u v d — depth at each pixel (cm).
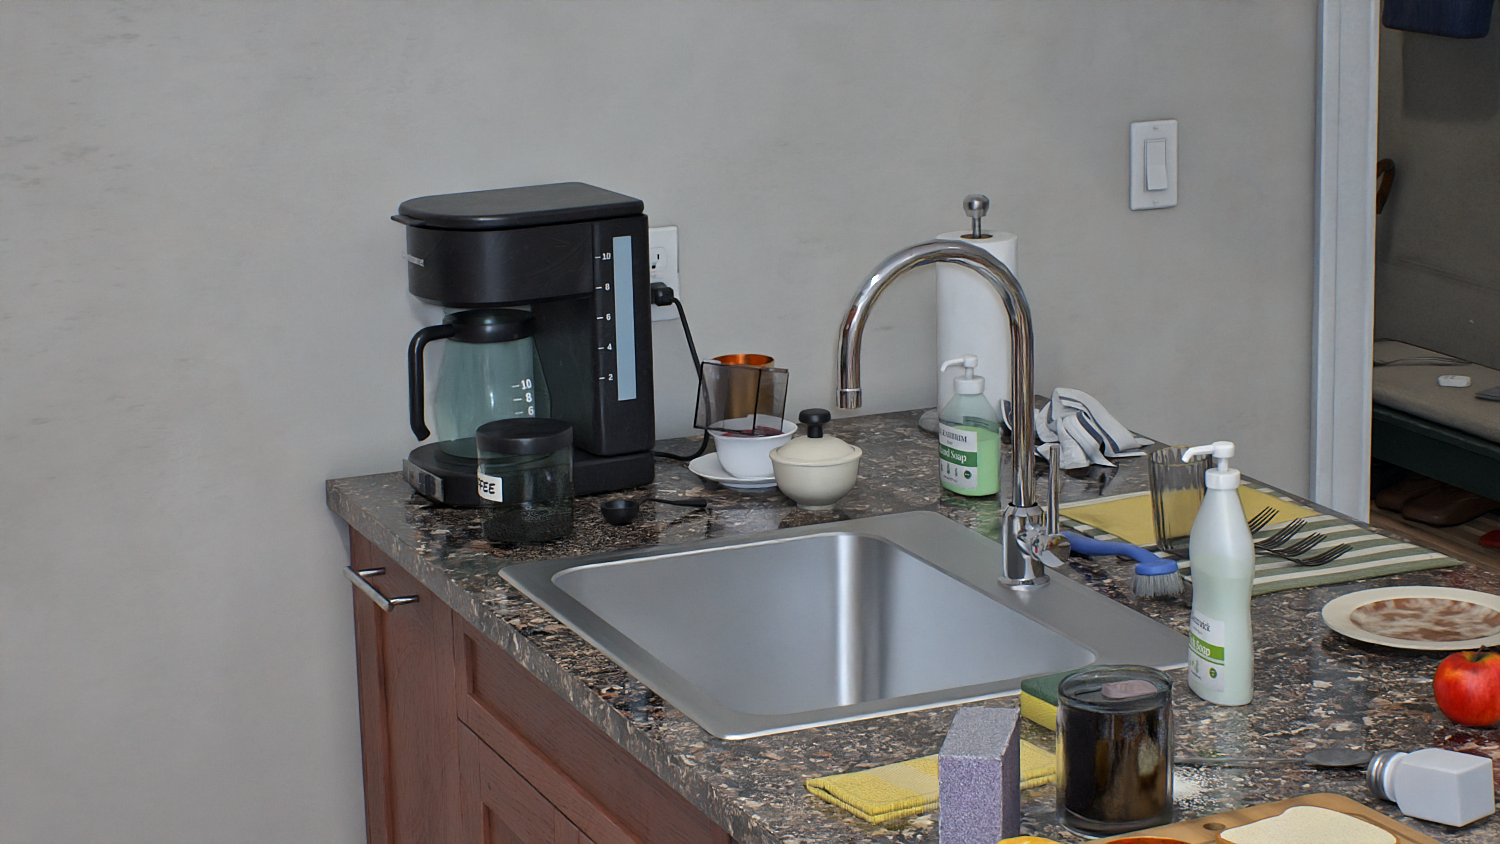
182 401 349.6
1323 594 301.6
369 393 358.4
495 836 321.6
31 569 346.4
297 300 352.7
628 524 334.8
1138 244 395.9
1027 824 240.8
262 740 361.5
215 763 359.7
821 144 375.3
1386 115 651.0
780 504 341.8
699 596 323.3
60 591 348.3
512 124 358.9
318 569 360.1
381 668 355.8
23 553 345.7
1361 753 253.2
